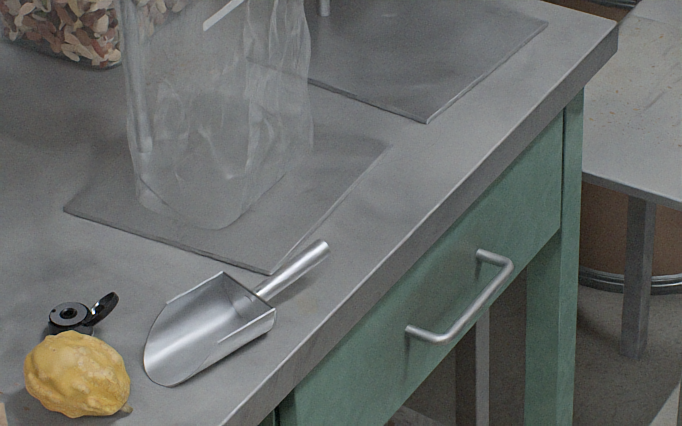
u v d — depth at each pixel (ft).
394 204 5.318
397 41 5.960
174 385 4.754
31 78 5.916
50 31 5.943
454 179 5.401
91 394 4.548
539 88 5.755
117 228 5.280
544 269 6.511
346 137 5.552
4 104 5.805
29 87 5.875
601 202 9.210
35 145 5.620
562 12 6.104
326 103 5.734
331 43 5.966
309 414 5.067
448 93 5.715
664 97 7.163
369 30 6.019
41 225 5.305
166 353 4.833
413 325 5.455
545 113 5.752
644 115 7.072
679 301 9.405
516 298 9.478
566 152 6.206
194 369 4.790
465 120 5.634
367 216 5.279
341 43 5.964
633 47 7.451
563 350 6.710
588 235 9.357
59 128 5.687
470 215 5.569
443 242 5.465
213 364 4.812
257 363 4.809
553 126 5.903
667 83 7.239
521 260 5.993
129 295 5.044
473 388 7.477
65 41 5.918
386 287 5.175
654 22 7.596
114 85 5.862
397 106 5.670
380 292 5.153
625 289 8.871
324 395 5.109
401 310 5.359
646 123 7.030
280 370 4.802
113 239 5.241
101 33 5.850
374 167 5.462
